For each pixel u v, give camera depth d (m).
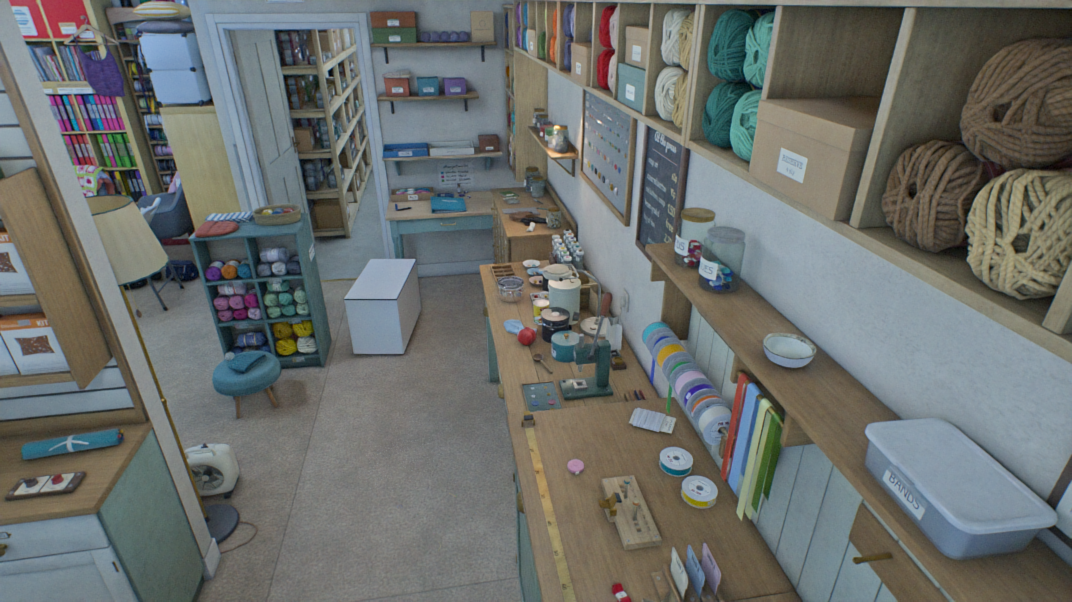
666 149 2.038
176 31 4.218
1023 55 0.592
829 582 1.308
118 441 1.990
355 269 5.382
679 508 1.679
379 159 4.697
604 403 2.276
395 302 3.870
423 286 5.052
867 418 1.064
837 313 1.222
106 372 1.999
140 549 2.006
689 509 1.675
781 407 1.422
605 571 1.497
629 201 2.482
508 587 2.467
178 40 4.194
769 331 1.341
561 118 3.745
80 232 1.816
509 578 2.505
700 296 1.501
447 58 4.452
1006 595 0.753
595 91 2.048
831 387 1.149
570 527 1.621
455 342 4.223
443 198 4.675
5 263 1.647
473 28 4.245
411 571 2.540
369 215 6.726
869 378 1.144
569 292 2.736
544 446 1.914
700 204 1.826
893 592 1.102
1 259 1.641
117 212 2.005
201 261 3.526
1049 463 0.812
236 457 3.183
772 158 0.977
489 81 4.574
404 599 2.423
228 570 2.556
